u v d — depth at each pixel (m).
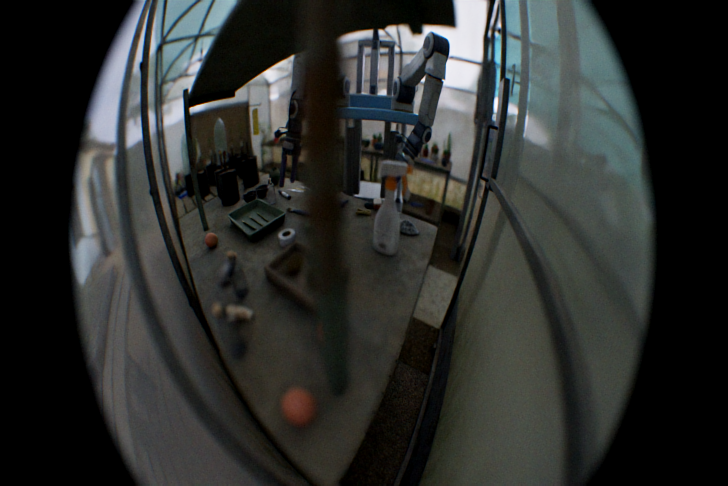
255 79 3.247
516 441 0.119
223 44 0.182
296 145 0.623
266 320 0.340
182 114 1.923
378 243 0.540
